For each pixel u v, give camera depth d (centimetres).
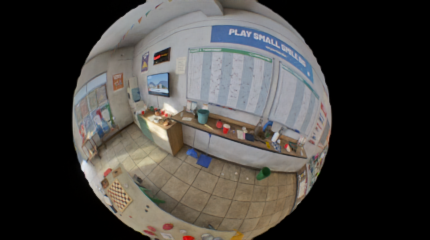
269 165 112.7
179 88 130.6
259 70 68.1
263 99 80.9
